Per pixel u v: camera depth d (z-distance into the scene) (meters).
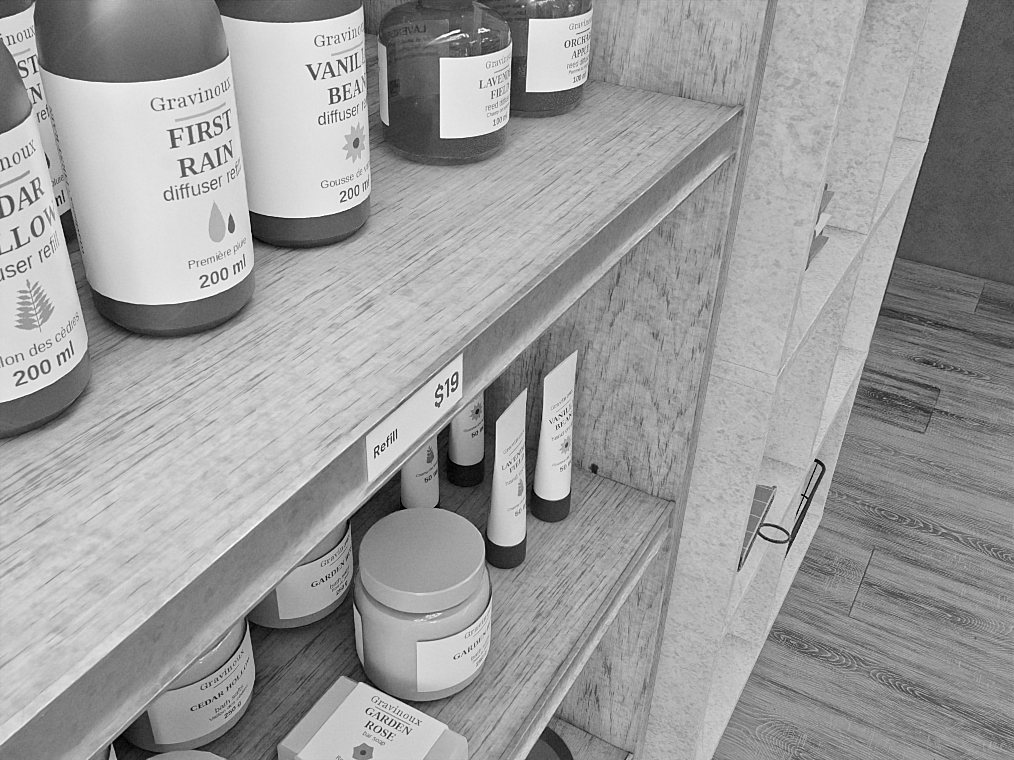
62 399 0.303
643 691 0.848
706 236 0.617
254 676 0.570
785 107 0.725
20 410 0.294
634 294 0.663
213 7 0.312
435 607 0.537
